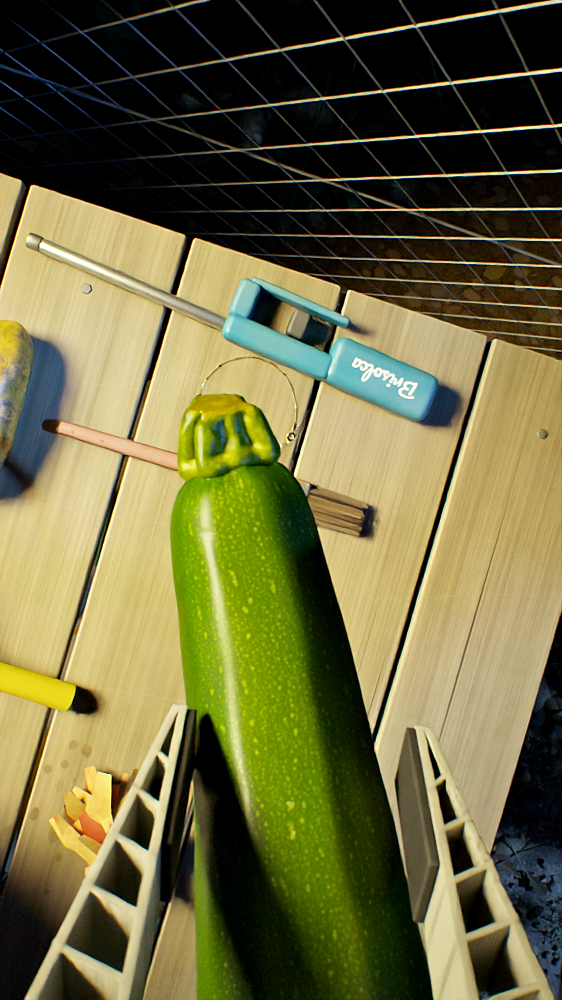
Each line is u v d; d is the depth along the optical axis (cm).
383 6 84.4
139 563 45.3
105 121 91.3
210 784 14.9
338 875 13.5
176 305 43.9
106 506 45.1
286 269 45.9
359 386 44.7
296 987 12.8
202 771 15.2
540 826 135.0
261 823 14.0
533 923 135.9
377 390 44.7
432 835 12.9
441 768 14.3
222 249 45.3
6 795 44.8
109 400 44.9
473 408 48.0
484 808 48.6
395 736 47.7
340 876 13.5
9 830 44.9
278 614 15.5
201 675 15.7
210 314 44.1
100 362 44.7
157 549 45.4
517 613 48.5
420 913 13.0
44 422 44.4
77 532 44.9
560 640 135.7
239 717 14.8
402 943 13.8
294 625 15.5
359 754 15.1
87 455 44.8
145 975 11.7
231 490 16.3
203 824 14.9
